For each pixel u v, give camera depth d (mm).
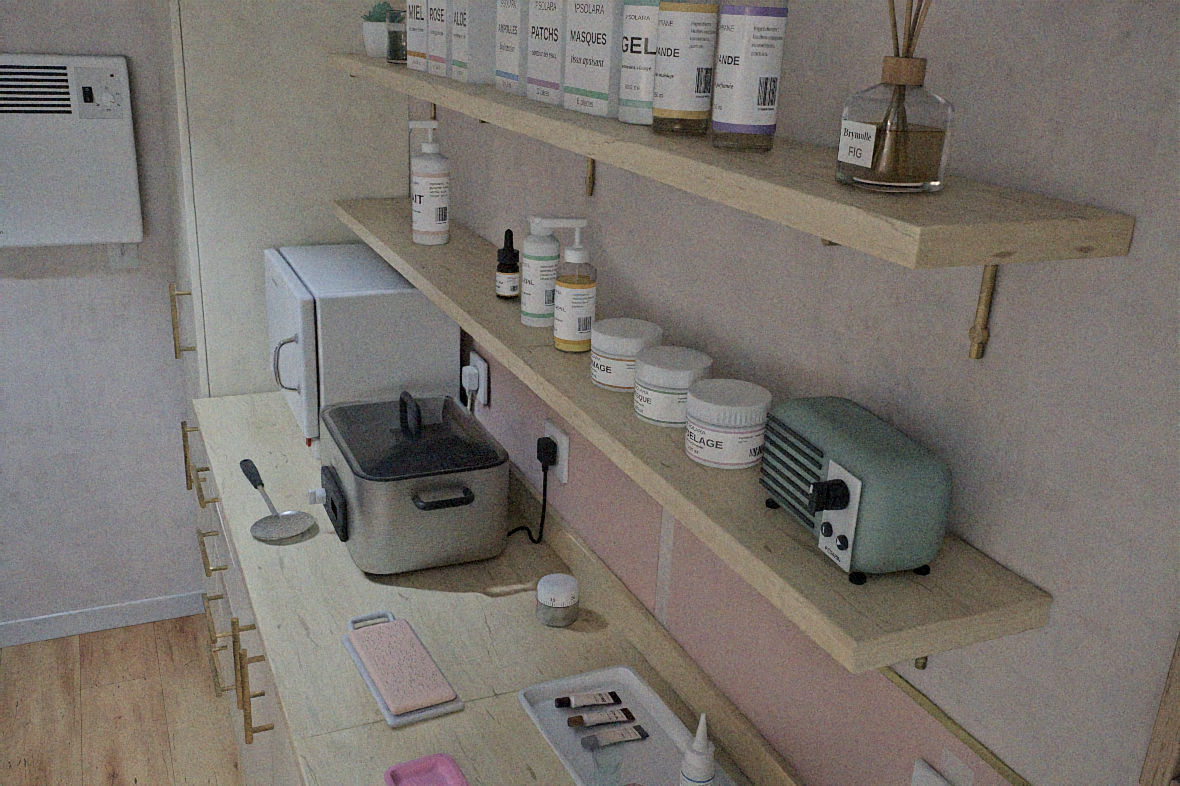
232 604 2203
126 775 2498
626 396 1240
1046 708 873
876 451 842
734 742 1313
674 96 1068
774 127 986
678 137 1070
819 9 1047
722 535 936
